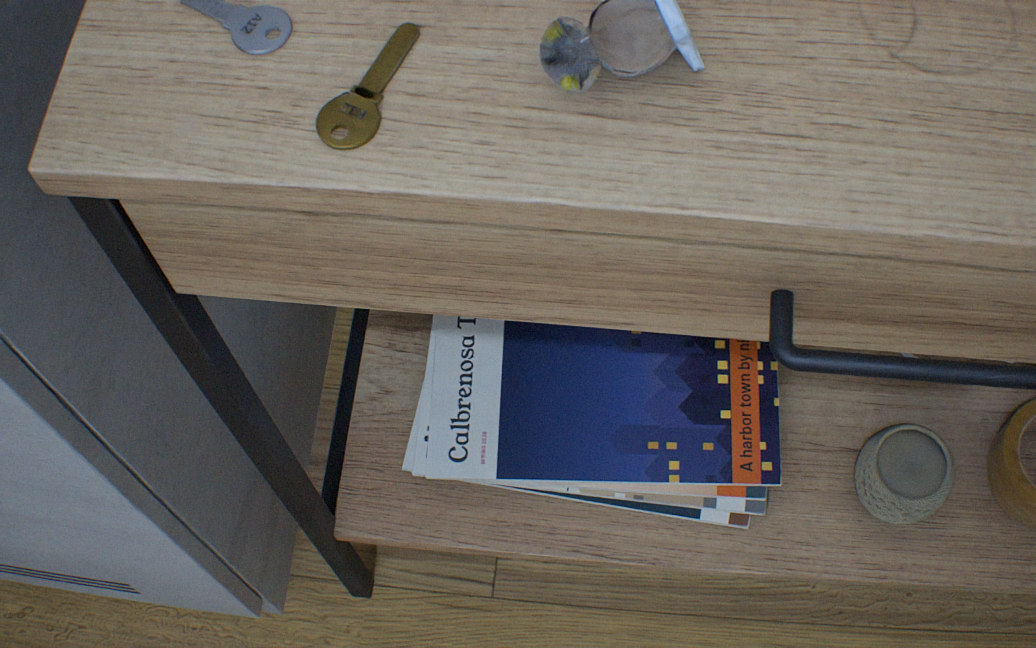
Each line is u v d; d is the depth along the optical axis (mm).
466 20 519
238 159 495
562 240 523
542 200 481
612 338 1069
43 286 656
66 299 687
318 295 599
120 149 500
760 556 1005
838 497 1022
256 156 495
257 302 1061
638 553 1011
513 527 1025
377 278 575
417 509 1035
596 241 521
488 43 513
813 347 1079
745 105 495
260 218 534
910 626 1186
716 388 1046
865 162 482
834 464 1034
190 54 519
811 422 1051
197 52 519
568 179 484
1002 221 469
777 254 513
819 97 496
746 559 1005
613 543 1016
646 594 1214
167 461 871
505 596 1220
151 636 1216
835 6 515
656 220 483
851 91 496
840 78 499
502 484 1034
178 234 556
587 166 486
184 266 586
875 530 1009
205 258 576
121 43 524
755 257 517
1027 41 504
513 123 496
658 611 1207
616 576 1223
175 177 494
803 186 479
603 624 1204
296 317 1192
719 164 484
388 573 1235
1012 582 983
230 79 512
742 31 511
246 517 1075
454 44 514
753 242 490
